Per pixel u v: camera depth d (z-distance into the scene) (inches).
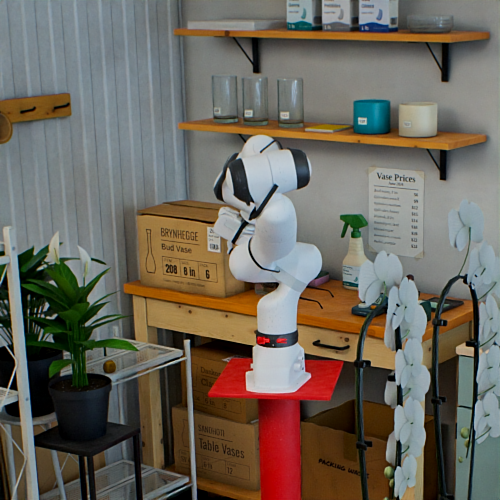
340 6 152.26
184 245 163.75
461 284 161.66
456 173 157.75
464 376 147.35
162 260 166.60
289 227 131.25
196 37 174.73
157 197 177.76
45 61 157.08
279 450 145.38
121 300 175.40
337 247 170.95
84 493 146.38
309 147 169.11
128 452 182.34
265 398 138.91
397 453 76.51
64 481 170.18
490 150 154.28
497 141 153.43
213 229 152.20
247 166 128.30
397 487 76.16
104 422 137.30
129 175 172.71
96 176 167.34
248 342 162.22
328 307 157.83
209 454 174.84
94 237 169.01
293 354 141.59
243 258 138.13
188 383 164.52
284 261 138.65
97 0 162.35
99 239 169.84
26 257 137.98
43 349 144.43
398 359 73.67
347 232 169.37
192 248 163.19
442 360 154.34
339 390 177.35
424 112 149.90
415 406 76.56
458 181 157.90
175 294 165.74
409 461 77.28
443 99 156.00
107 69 165.57
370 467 158.68
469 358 146.31
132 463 173.45
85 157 165.33
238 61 171.83
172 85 176.32
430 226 161.92
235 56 171.89
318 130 157.67
